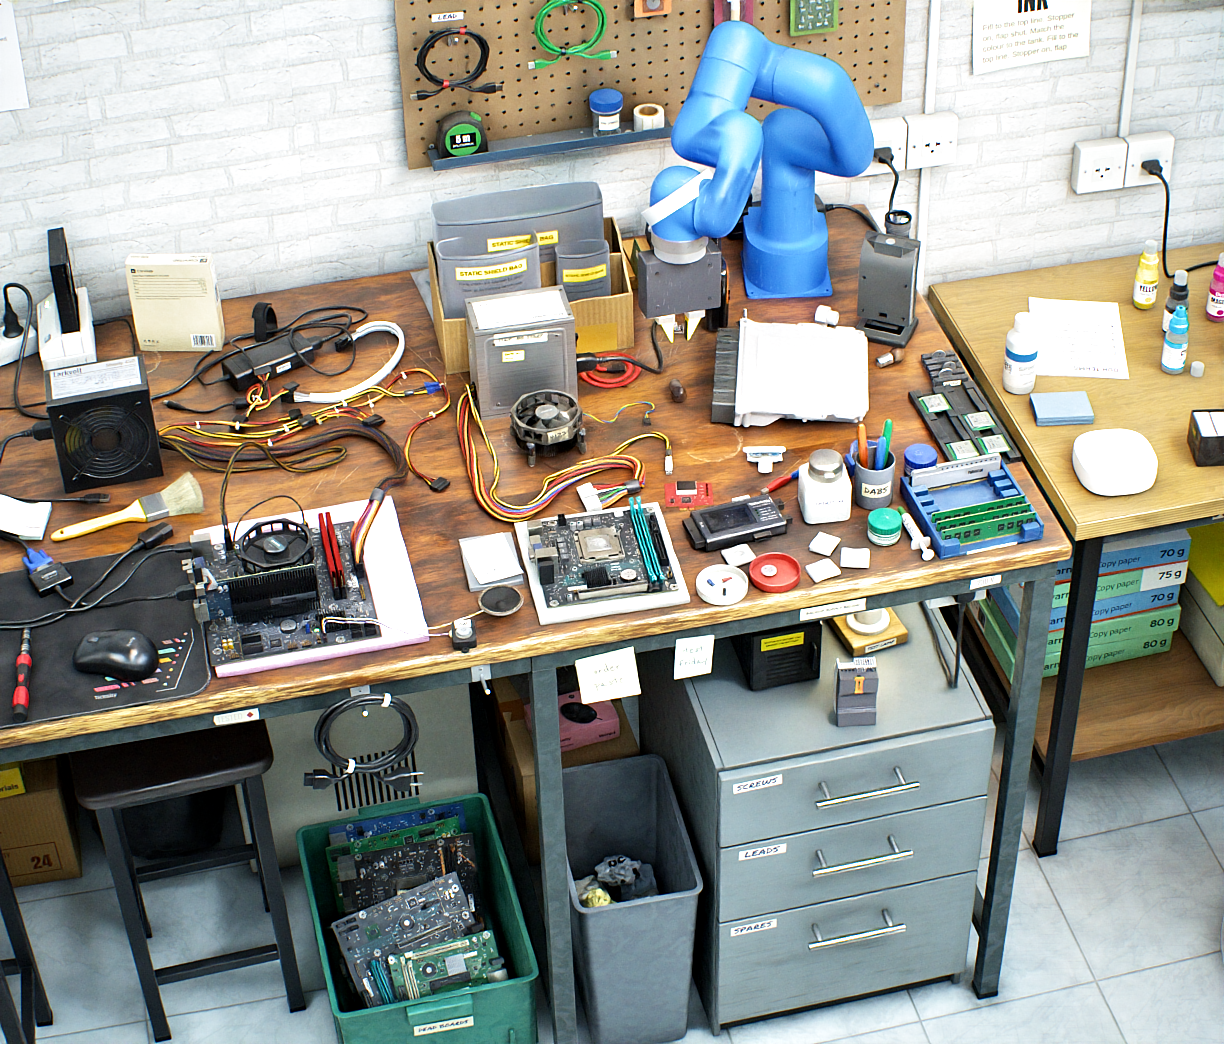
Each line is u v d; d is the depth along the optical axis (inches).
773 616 116.35
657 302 123.17
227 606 113.01
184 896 149.39
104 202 131.95
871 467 120.92
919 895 134.46
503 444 125.43
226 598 112.69
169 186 132.35
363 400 128.89
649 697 142.14
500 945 145.36
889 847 131.04
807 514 119.13
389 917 139.63
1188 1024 138.97
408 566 117.08
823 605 116.70
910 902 134.67
